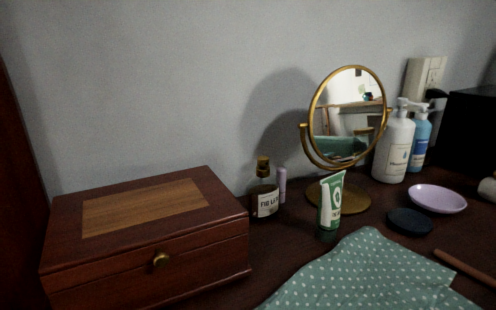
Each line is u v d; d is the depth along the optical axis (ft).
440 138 2.218
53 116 1.341
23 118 1.283
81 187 1.509
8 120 1.220
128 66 1.397
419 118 1.987
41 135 1.348
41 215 1.412
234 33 1.550
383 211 1.689
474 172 2.056
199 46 1.499
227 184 1.882
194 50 1.496
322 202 1.377
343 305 1.125
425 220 1.516
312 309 1.113
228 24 1.520
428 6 2.039
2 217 1.344
